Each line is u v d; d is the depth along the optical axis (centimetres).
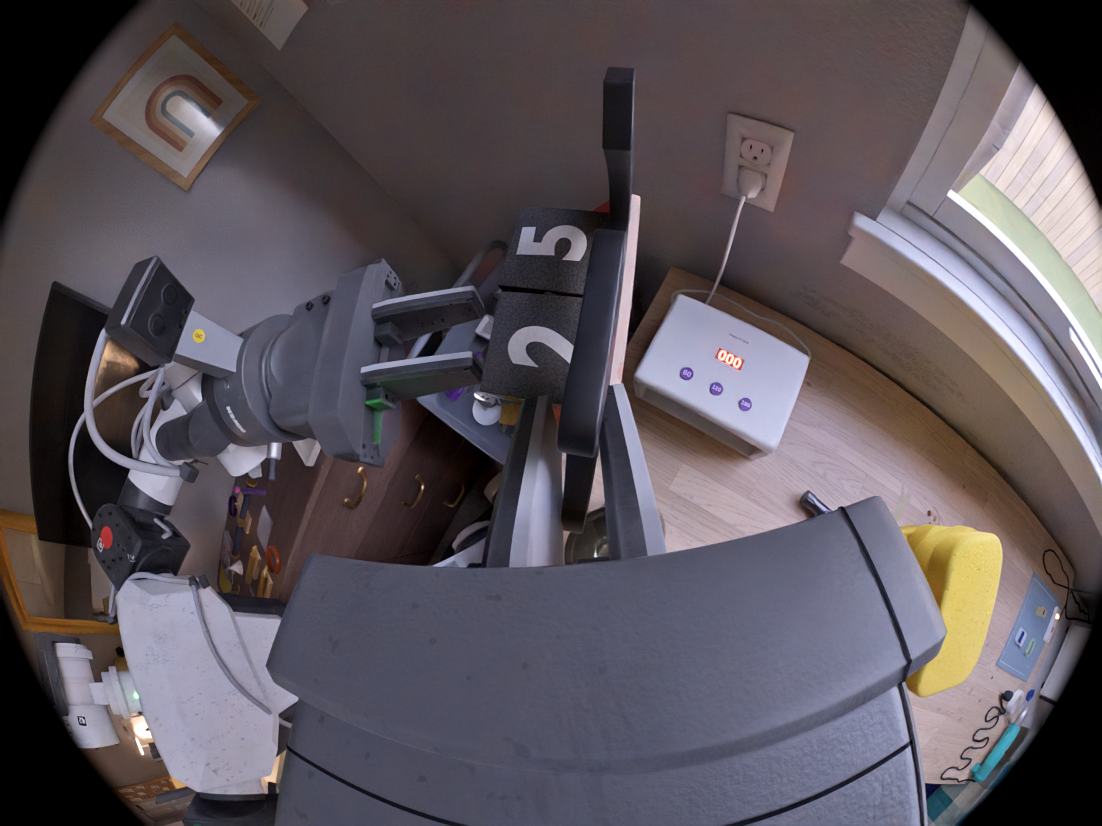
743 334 35.0
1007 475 17.8
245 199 44.5
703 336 36.6
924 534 19.6
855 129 12.5
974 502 21.5
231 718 11.2
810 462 36.1
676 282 48.8
